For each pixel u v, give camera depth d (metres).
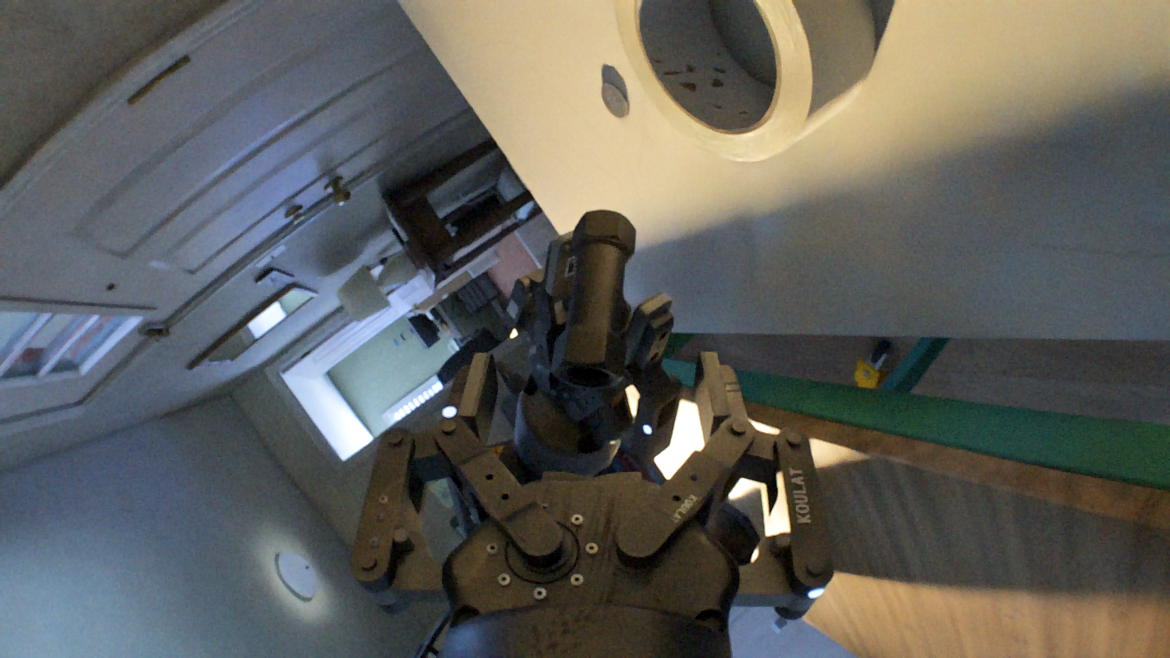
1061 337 0.138
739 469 0.171
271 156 0.948
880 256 0.202
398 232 2.099
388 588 0.131
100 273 0.765
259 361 3.025
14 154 0.372
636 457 0.293
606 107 0.312
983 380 1.004
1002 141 0.123
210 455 2.441
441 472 0.176
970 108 0.127
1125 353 0.623
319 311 3.025
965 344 1.006
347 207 1.626
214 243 1.100
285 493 3.059
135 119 0.531
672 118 0.201
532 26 0.320
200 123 0.671
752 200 0.256
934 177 0.155
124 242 0.763
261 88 0.714
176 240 0.928
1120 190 0.094
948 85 0.129
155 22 0.417
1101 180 0.098
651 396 0.263
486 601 0.123
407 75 1.048
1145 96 0.074
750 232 0.275
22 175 0.396
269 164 0.972
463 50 0.445
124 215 0.694
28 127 0.365
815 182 0.210
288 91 0.782
